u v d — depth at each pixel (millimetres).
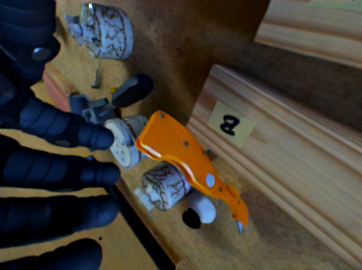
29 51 57
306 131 91
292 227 153
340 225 94
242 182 175
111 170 83
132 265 350
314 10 75
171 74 196
